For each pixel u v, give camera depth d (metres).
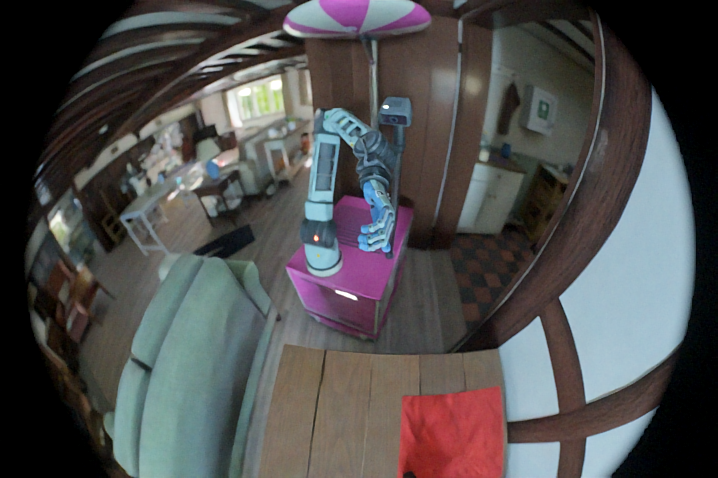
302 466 0.356
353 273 0.993
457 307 1.492
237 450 0.629
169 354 0.459
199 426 0.455
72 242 1.288
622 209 0.156
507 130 1.396
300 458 0.375
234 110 4.587
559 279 0.370
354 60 0.954
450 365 0.568
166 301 0.578
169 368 0.431
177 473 0.200
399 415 0.474
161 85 0.864
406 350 1.292
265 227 2.285
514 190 1.584
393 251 1.085
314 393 0.529
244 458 0.714
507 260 1.794
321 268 0.962
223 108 4.397
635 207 0.118
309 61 1.010
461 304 1.507
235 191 2.595
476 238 2.036
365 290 0.923
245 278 1.002
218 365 0.689
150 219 2.836
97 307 1.274
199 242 2.172
